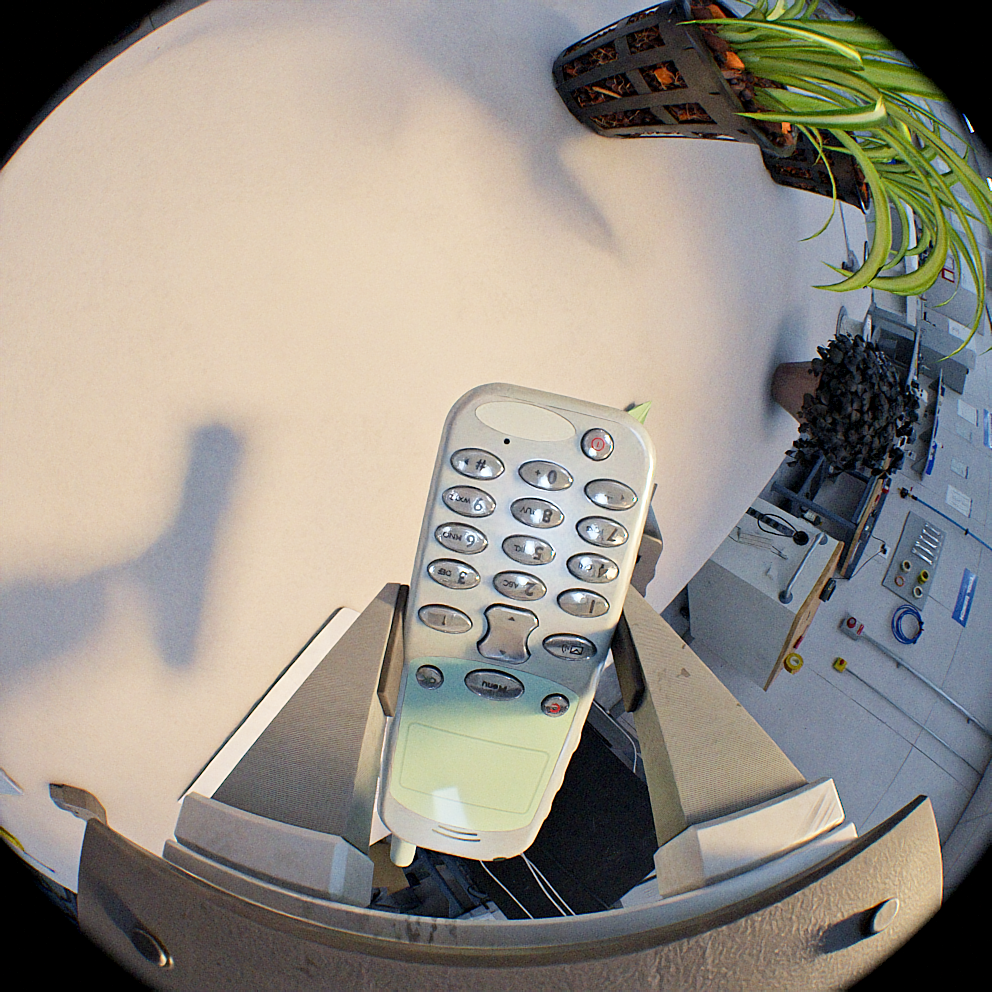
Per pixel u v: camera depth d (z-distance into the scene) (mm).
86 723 149
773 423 479
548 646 88
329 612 236
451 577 88
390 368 199
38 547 114
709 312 314
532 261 212
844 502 3115
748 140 124
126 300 111
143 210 96
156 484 153
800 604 1531
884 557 2563
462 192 174
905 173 135
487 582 89
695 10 57
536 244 209
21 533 104
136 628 165
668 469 367
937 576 2108
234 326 148
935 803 913
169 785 206
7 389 79
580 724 90
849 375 306
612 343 269
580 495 87
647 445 86
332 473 205
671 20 71
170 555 168
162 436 147
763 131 112
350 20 86
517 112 162
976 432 2423
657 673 75
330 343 177
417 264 182
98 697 155
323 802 50
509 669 90
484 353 223
